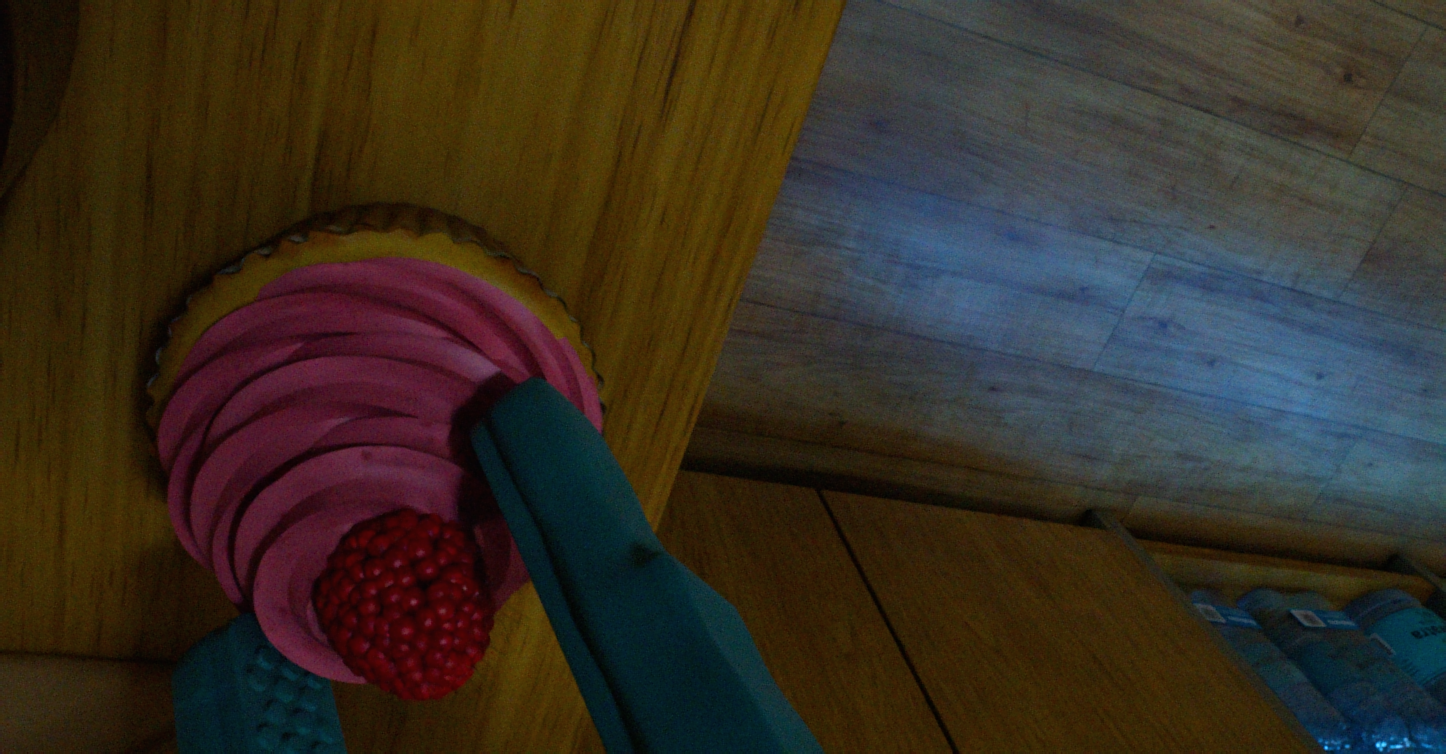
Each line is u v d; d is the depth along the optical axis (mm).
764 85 169
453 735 227
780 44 167
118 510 180
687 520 1083
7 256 154
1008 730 950
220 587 193
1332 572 1569
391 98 156
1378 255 1383
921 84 1100
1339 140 1271
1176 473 1501
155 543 185
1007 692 1001
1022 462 1417
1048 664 1066
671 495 1116
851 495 1247
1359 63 1221
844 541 1156
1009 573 1205
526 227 172
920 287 1231
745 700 87
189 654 123
